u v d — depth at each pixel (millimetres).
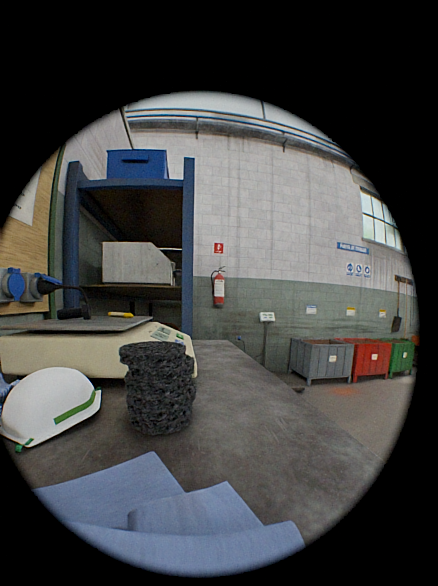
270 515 111
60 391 196
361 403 2135
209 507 114
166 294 1390
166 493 127
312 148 2767
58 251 721
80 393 213
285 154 2864
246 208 2930
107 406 244
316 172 2944
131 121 2424
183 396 194
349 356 2727
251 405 258
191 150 2739
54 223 632
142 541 75
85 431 190
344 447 168
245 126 2583
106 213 1062
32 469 129
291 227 3029
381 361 2810
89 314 412
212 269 3001
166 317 3028
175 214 1105
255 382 338
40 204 547
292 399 274
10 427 158
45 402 178
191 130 2693
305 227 3049
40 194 536
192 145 2730
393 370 2865
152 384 186
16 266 477
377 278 3291
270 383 334
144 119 2440
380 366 2819
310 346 2694
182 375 196
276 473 146
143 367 184
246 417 229
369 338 3354
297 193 2966
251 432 200
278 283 3124
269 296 3137
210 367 417
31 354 282
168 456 165
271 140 2771
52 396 186
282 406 255
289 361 3312
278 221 2998
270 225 2995
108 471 142
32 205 505
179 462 158
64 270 755
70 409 194
